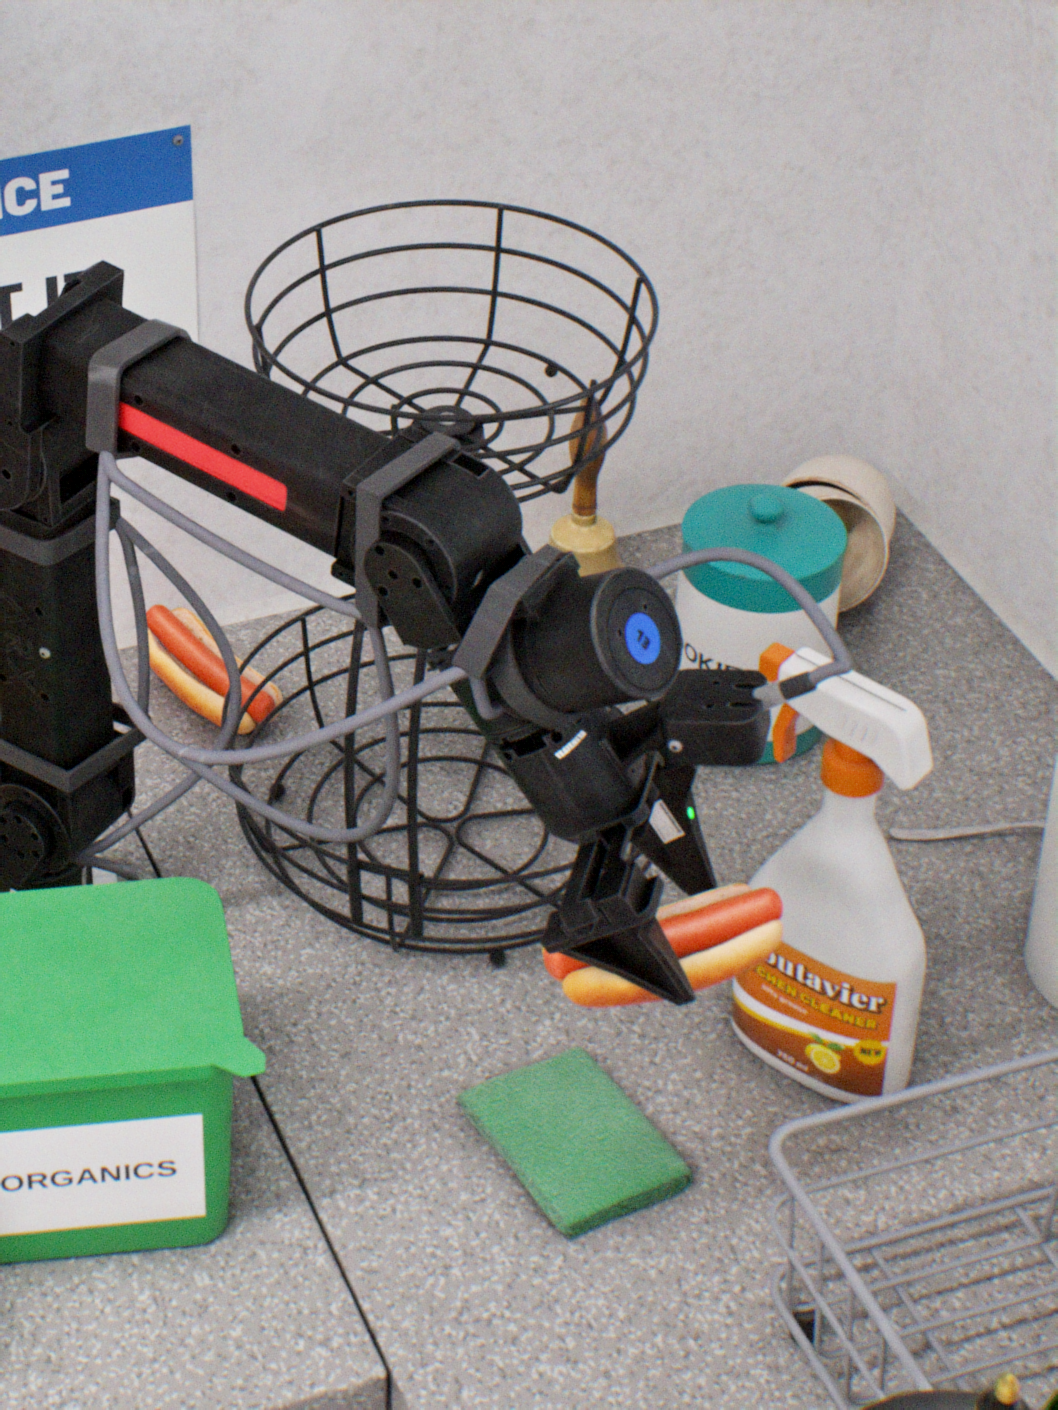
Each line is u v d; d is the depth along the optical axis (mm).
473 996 1736
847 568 2032
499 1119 1636
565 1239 1584
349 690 1616
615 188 1957
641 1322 1536
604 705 1371
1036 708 1928
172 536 2002
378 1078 1686
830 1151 1626
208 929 1581
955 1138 1629
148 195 1850
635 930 1416
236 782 1800
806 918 1608
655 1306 1544
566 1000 1730
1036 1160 1614
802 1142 1632
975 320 1985
